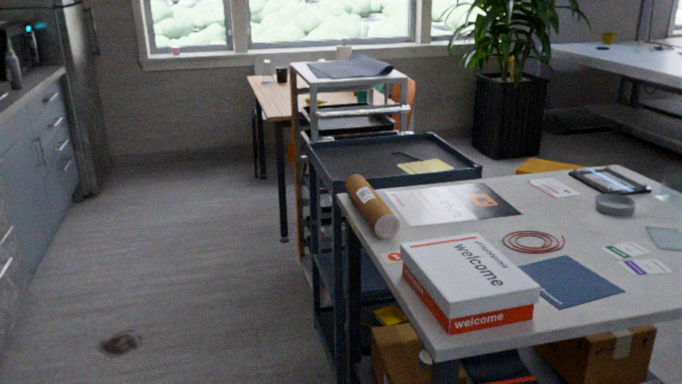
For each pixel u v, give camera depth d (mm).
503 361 1587
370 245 1179
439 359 864
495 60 4889
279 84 3652
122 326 2455
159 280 2815
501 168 4295
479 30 4084
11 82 2750
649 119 4469
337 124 2339
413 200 1402
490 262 973
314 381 2113
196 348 2306
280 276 2836
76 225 3435
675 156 4507
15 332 2425
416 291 1002
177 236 3275
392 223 1205
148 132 4402
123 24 4087
